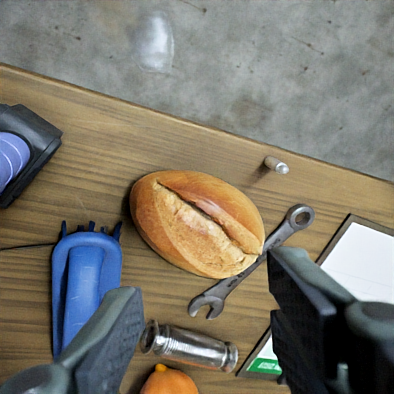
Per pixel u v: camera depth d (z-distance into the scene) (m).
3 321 0.330
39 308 0.333
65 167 0.275
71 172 0.278
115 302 0.099
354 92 1.283
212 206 0.245
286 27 1.115
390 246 0.406
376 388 0.052
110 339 0.080
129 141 0.278
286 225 0.349
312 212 0.346
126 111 0.267
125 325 0.093
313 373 0.078
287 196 0.342
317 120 1.300
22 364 0.360
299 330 0.078
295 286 0.079
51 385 0.062
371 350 0.054
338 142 1.369
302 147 1.339
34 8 0.932
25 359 0.358
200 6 1.027
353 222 0.375
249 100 1.199
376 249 0.402
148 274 0.345
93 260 0.249
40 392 0.061
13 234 0.291
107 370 0.075
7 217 0.283
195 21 1.042
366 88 1.287
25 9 0.928
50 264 0.313
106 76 1.054
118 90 1.081
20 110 0.229
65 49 0.994
